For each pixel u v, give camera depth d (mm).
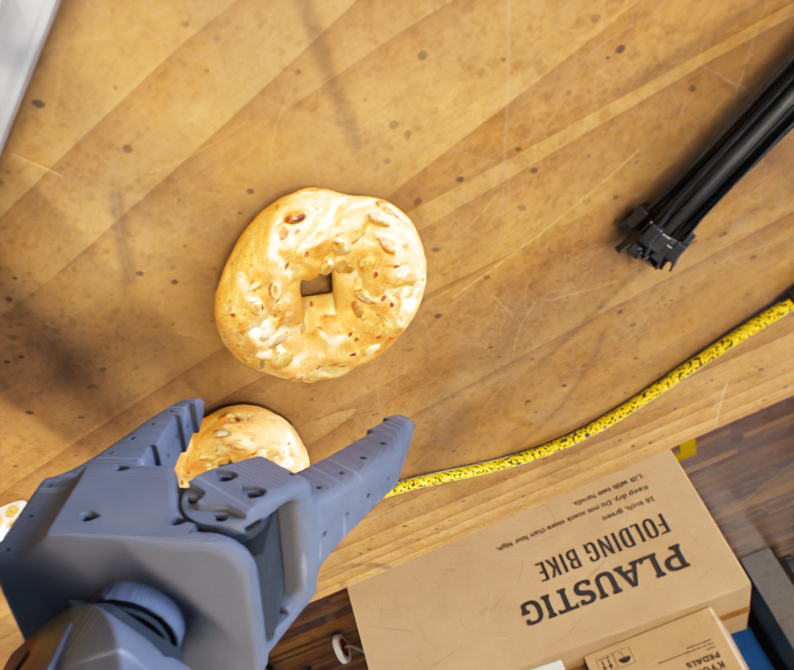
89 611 141
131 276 298
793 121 264
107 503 163
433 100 256
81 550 156
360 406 396
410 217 297
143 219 277
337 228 270
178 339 332
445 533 538
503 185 291
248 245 276
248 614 160
